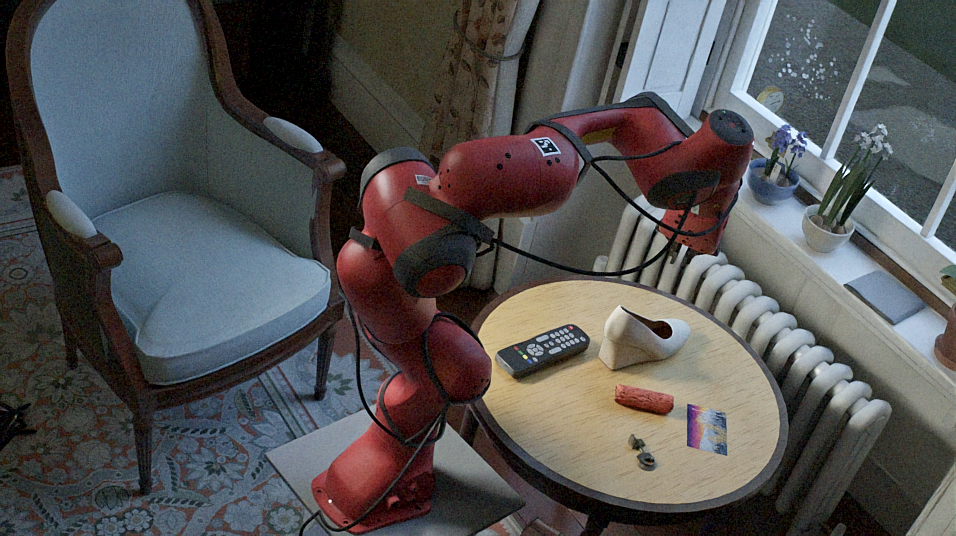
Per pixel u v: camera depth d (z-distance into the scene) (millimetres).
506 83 2722
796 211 2606
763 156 2737
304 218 2417
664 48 2644
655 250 2647
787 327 2423
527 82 2783
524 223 2920
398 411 1723
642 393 1931
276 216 2451
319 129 3645
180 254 2295
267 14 3810
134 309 2169
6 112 3395
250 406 2574
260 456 2455
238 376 2242
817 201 2609
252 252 2355
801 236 2518
